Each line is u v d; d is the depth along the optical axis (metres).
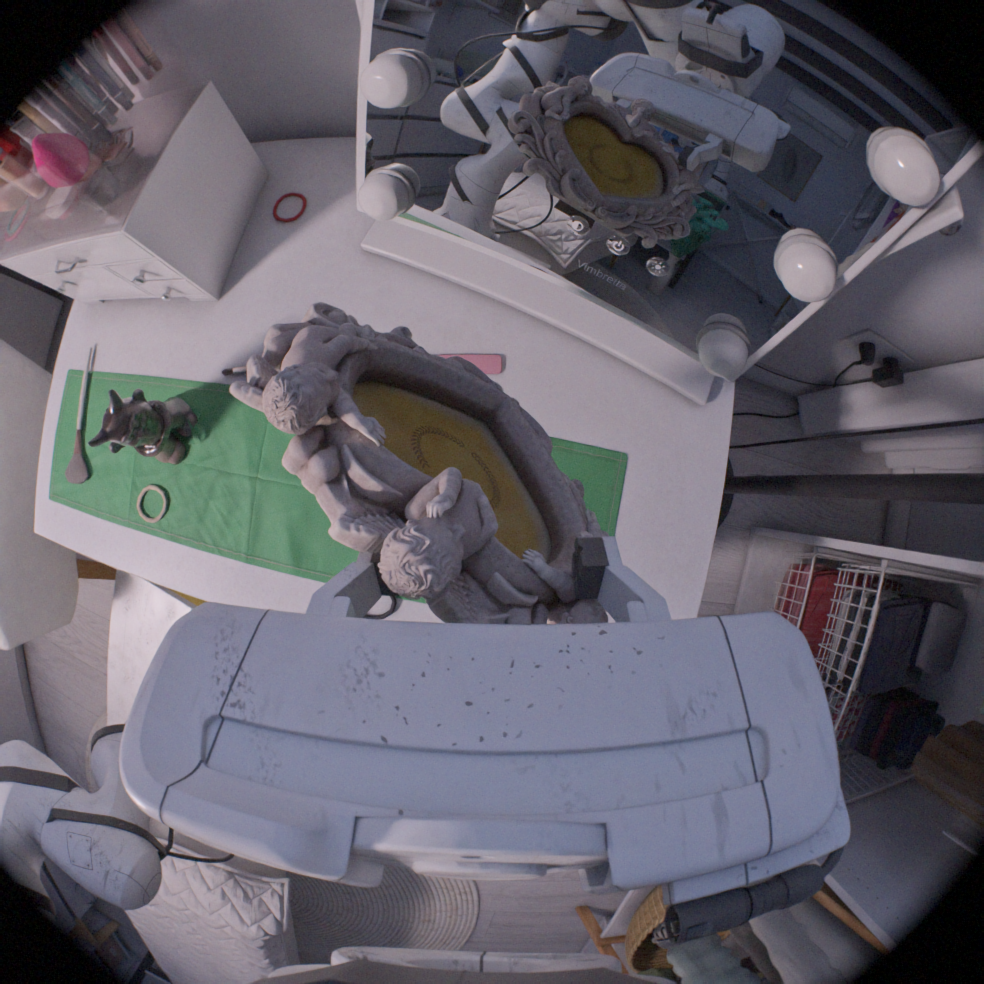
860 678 0.564
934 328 0.421
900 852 0.354
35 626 0.383
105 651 0.900
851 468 0.983
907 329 0.470
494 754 0.090
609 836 0.071
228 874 0.561
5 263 0.206
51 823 0.190
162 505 0.379
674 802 0.075
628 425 0.399
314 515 0.388
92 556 0.376
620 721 0.093
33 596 0.390
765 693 0.094
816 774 0.072
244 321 0.380
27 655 0.880
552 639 0.113
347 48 0.257
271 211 0.376
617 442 0.399
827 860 0.062
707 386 0.389
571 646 0.111
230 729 0.090
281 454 0.385
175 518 0.381
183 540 0.382
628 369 0.398
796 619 0.784
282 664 0.105
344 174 0.379
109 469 0.374
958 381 0.425
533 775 0.086
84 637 0.895
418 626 0.118
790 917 0.343
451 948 0.968
